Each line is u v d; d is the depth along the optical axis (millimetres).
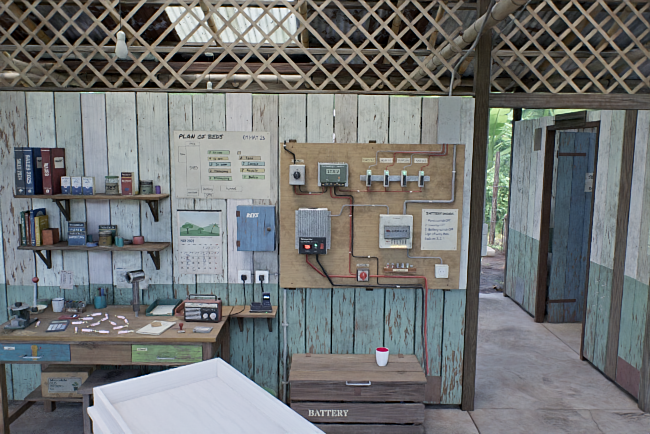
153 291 3716
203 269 3691
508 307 6361
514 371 4525
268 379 3799
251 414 1891
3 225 3655
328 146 3548
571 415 3783
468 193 3634
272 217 3561
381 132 3580
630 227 4038
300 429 1714
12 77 6442
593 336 4574
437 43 5965
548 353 4934
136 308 3423
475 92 3561
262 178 3614
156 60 6445
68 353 3128
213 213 3642
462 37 3550
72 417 3682
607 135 4380
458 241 3631
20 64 5139
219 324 3322
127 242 3567
